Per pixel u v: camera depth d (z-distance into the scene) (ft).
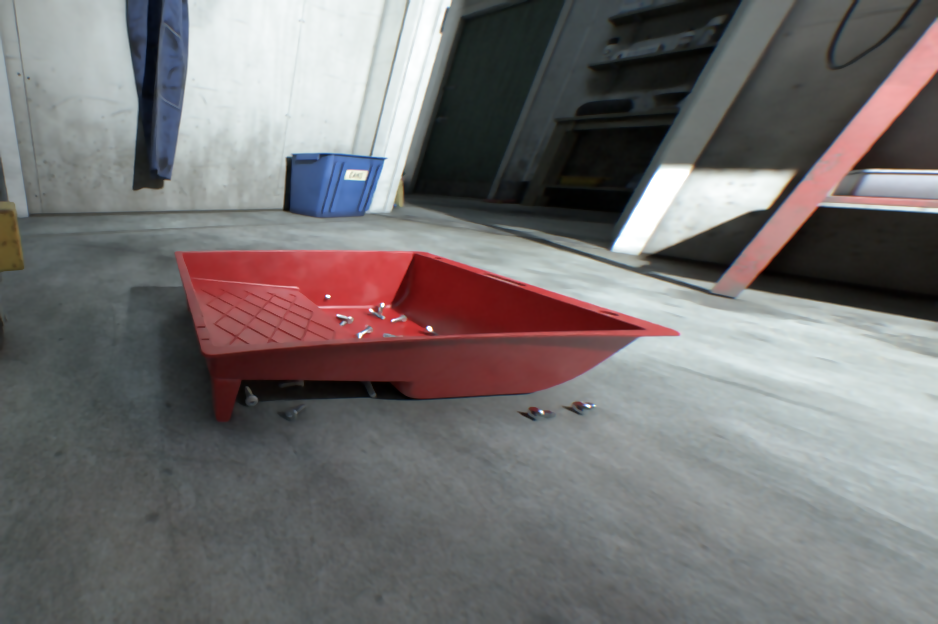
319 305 1.656
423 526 0.650
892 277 2.441
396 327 1.496
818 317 1.895
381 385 1.084
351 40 5.282
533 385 1.026
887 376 1.292
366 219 5.255
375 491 0.718
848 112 2.494
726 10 7.830
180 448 0.804
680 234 3.211
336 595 0.537
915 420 1.038
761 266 2.051
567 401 1.049
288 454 0.802
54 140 3.832
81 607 0.508
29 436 0.818
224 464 0.766
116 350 1.214
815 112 2.596
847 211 2.544
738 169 2.906
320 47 5.059
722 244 3.023
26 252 2.446
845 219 2.555
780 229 1.989
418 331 1.467
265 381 1.076
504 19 11.432
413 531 0.640
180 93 3.943
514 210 8.416
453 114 13.134
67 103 3.757
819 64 2.559
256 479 0.732
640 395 1.097
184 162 4.697
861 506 0.738
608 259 3.168
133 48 3.812
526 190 11.375
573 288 2.215
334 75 5.377
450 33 12.659
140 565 0.565
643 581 0.577
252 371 0.809
